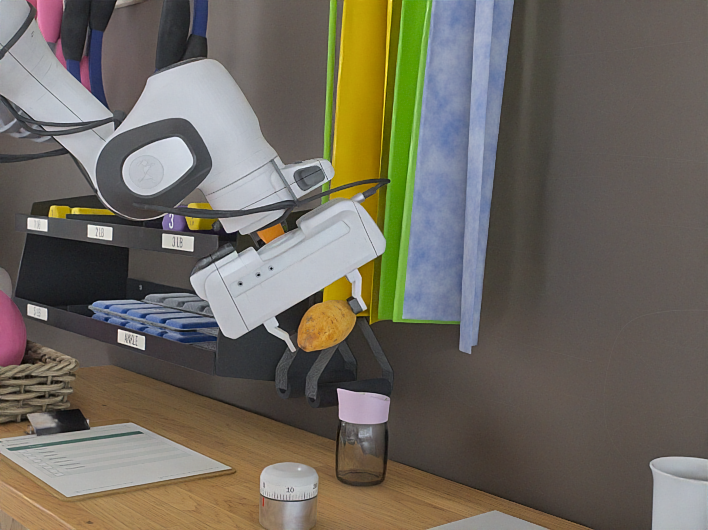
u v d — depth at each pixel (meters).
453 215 1.093
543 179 1.127
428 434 1.273
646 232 1.027
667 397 1.011
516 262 1.159
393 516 1.072
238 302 1.015
